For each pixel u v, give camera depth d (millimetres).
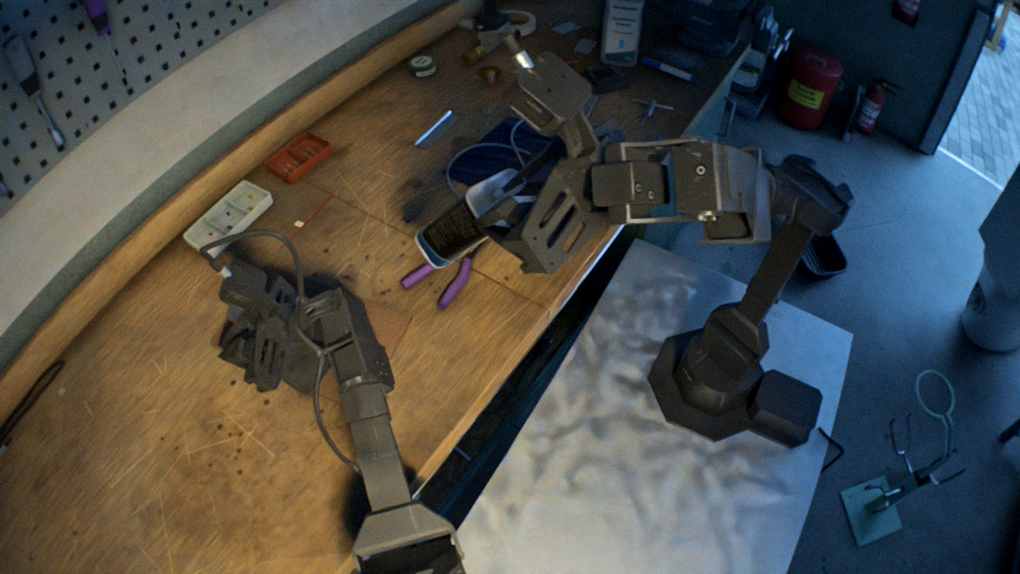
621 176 384
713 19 1327
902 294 2032
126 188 870
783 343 996
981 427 1653
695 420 903
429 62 1276
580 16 1475
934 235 2238
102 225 853
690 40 1381
